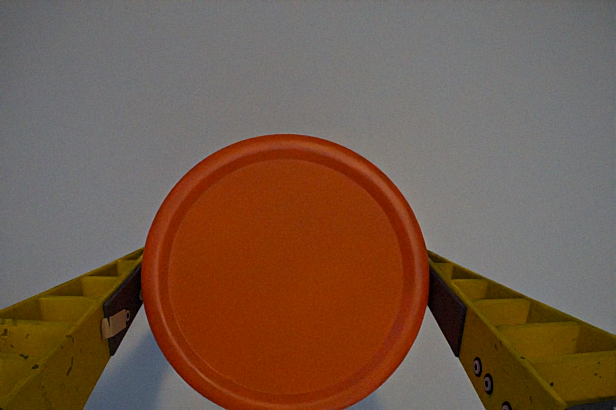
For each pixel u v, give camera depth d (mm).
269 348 123
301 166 131
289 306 125
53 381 76
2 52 275
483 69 290
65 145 264
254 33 286
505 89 288
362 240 129
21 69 273
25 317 98
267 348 123
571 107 288
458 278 133
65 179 260
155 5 287
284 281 126
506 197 272
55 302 102
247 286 125
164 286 123
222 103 275
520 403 77
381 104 280
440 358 250
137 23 284
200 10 288
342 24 291
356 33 290
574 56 298
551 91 290
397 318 126
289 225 128
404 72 286
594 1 310
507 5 303
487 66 291
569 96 290
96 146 265
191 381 119
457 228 266
